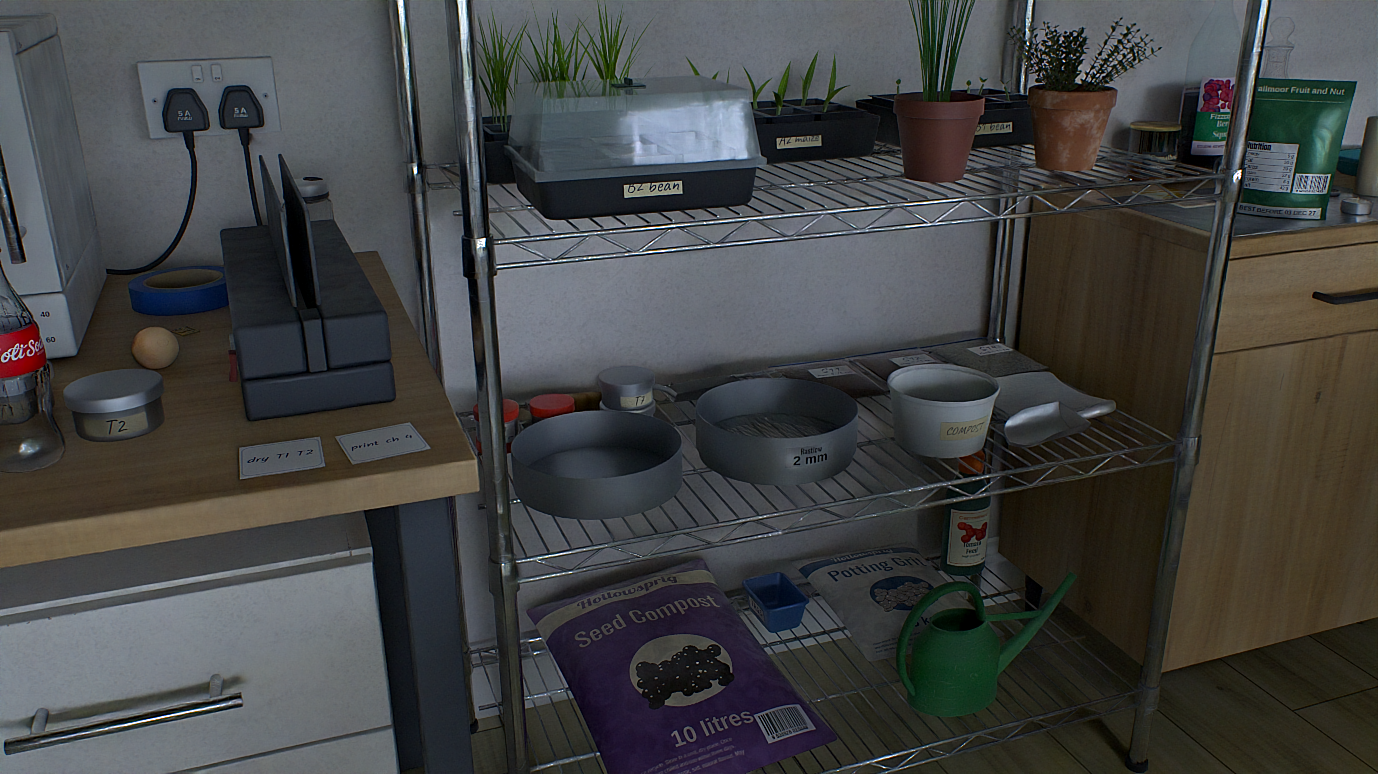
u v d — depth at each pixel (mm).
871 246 1766
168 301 1225
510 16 1469
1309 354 1576
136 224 1402
